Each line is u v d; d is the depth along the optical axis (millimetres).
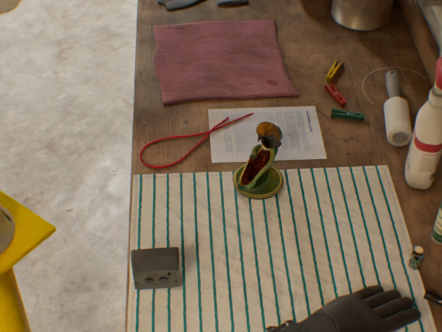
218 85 1751
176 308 1320
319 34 1908
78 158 2821
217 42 1871
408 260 1401
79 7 3530
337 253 1411
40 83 3131
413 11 1885
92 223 2598
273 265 1389
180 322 1300
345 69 1808
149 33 1901
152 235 1436
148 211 1479
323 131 1651
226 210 1483
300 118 1679
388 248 1421
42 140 2888
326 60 1832
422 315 1317
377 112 1698
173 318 1306
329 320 1249
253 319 1306
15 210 1531
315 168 1569
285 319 1307
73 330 2296
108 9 3522
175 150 1603
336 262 1396
